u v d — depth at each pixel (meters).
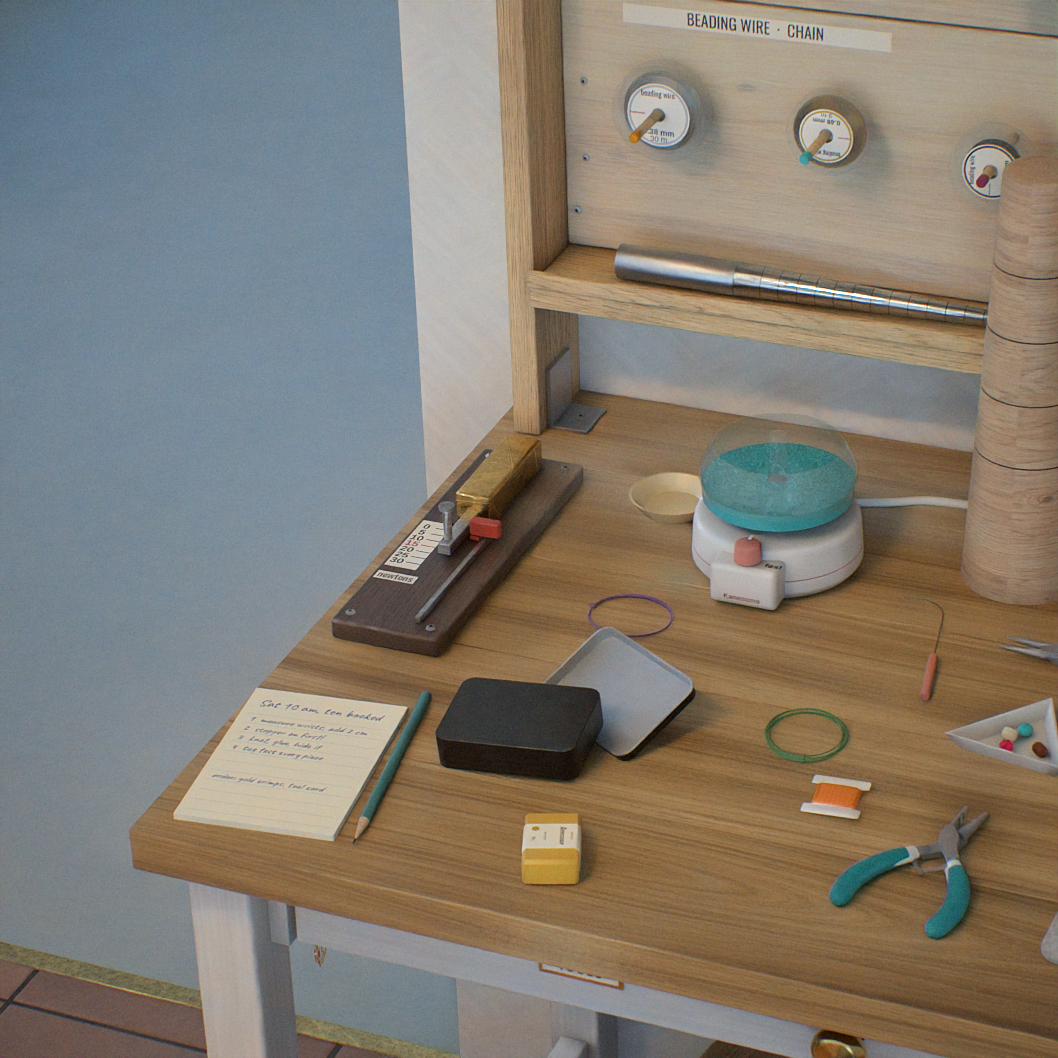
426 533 2.209
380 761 1.990
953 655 2.075
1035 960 1.789
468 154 2.376
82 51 5.253
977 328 2.203
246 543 3.785
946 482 2.280
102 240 4.577
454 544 2.179
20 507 3.884
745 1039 1.885
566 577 2.182
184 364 4.213
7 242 4.583
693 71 2.241
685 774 1.965
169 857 1.932
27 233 4.609
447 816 1.935
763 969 1.791
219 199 4.692
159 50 5.243
